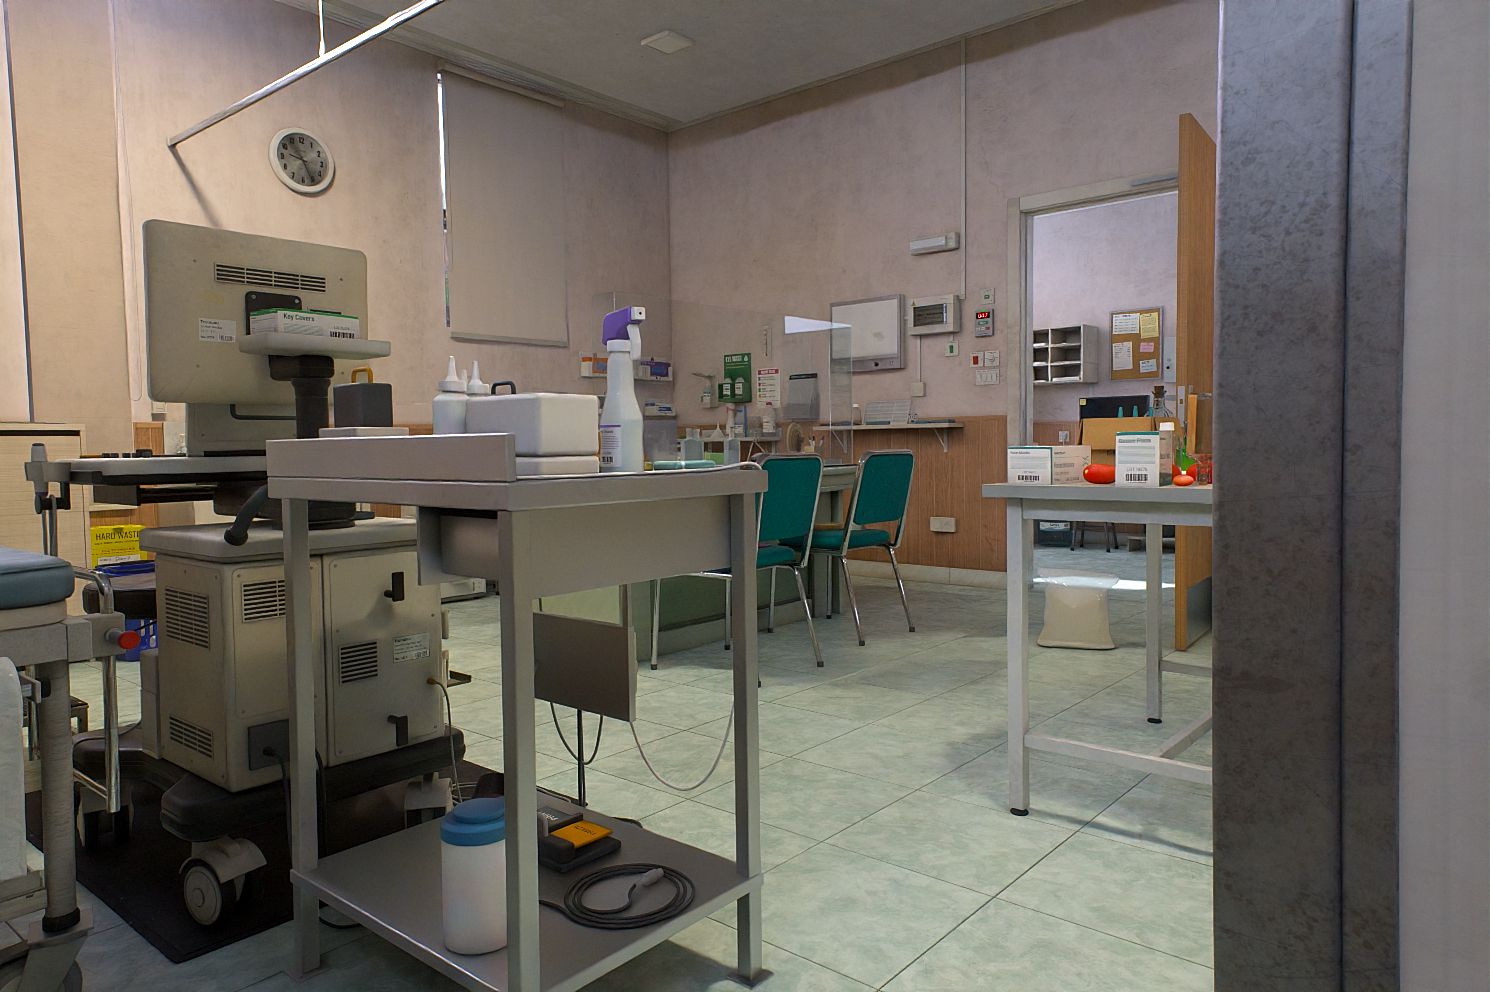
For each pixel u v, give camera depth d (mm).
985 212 5560
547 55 5259
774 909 1806
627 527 1383
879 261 6031
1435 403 315
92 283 4420
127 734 2188
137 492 2105
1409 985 328
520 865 1216
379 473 1365
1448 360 313
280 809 1835
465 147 5854
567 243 6473
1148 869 1958
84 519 4035
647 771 2570
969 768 2558
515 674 1205
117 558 4337
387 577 2004
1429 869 322
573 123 6497
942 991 1535
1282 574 341
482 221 5948
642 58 5313
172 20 4678
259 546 1808
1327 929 338
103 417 4457
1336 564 332
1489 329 306
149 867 2041
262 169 4990
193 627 1859
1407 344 319
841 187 6192
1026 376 5487
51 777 1466
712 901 1484
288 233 5090
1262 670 346
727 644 4050
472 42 5085
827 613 4725
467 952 1337
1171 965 1607
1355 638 330
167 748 1973
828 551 4174
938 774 2515
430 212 5706
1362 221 324
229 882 1753
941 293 5763
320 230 5217
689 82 5670
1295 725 340
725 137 6805
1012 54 5420
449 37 5022
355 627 1955
